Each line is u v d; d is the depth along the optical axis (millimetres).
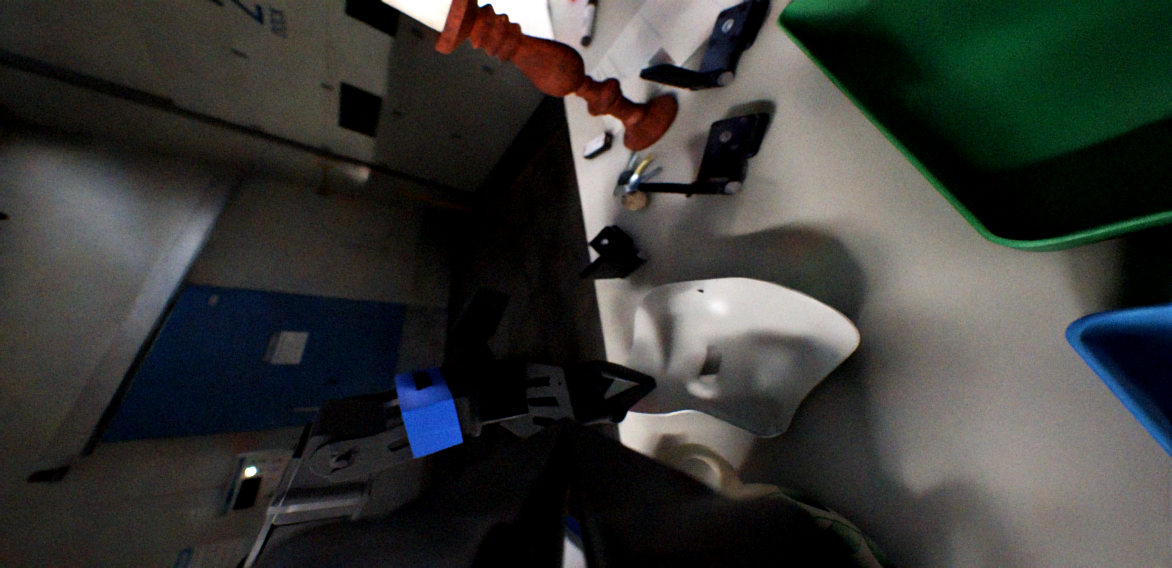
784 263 224
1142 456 114
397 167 3878
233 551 2583
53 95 2869
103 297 2835
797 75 244
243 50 2529
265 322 3262
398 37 2503
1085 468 122
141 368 2683
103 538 2306
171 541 2451
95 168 3199
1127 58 131
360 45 2543
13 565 2091
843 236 199
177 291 3073
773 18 271
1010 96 155
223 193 3551
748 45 281
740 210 259
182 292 3032
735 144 254
